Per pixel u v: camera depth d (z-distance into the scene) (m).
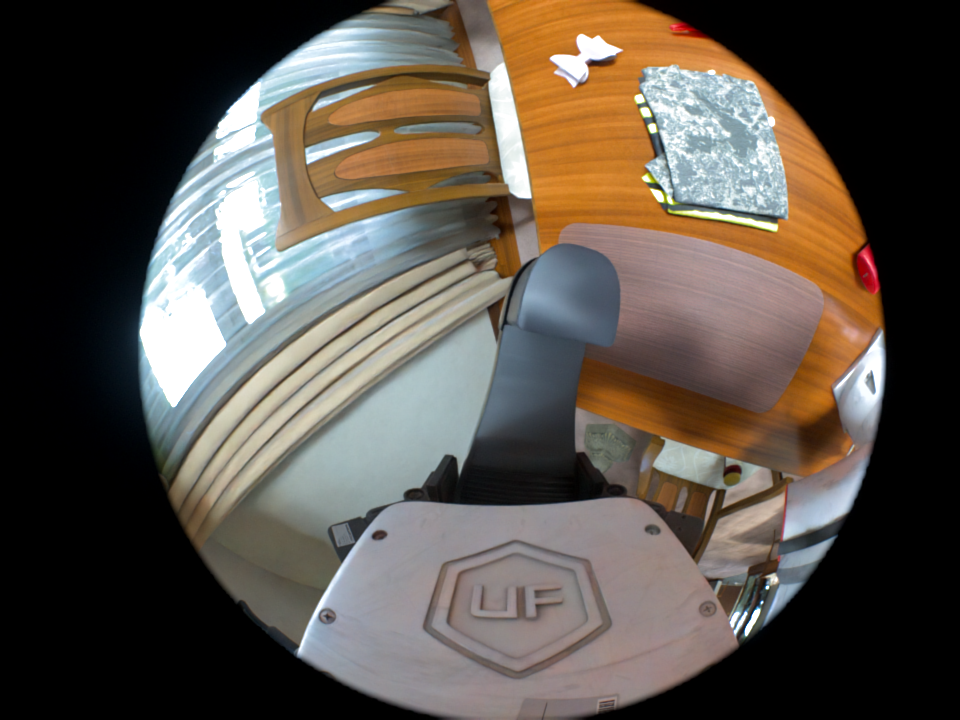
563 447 0.119
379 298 0.663
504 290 1.109
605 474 1.930
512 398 0.124
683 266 0.211
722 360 0.229
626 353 0.330
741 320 0.187
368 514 0.074
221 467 0.235
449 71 0.241
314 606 0.378
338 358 0.662
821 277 0.075
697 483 0.684
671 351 0.278
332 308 0.649
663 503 0.681
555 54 0.107
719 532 1.298
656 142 0.137
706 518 1.343
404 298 0.801
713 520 0.516
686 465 0.658
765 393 0.192
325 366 0.599
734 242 0.154
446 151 0.390
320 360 0.575
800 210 0.064
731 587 1.603
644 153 0.161
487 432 0.117
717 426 0.278
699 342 0.243
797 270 0.103
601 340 0.095
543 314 0.091
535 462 0.114
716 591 1.547
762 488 0.801
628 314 0.294
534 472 0.111
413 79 0.221
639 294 0.268
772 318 0.153
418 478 1.308
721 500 0.558
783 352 0.154
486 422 0.118
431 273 0.805
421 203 0.407
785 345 0.148
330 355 0.602
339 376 0.664
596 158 0.197
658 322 0.271
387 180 0.344
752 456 0.240
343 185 0.291
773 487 0.301
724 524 1.206
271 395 0.441
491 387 0.124
